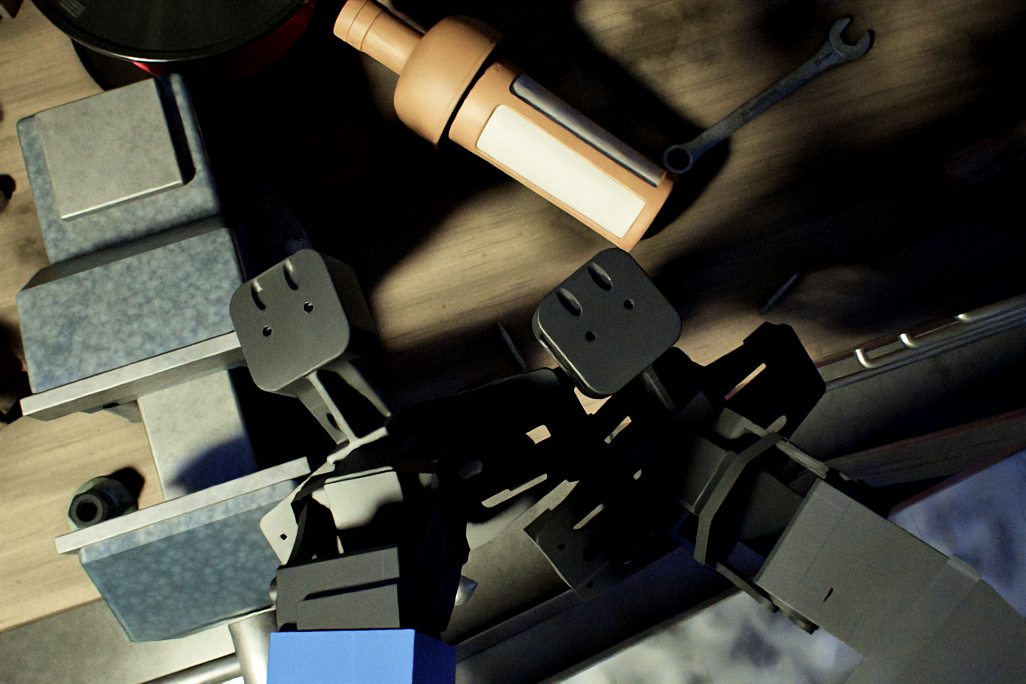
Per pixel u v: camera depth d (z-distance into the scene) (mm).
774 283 741
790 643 719
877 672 369
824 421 1641
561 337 434
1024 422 936
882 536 379
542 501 1599
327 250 730
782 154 758
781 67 771
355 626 350
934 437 1132
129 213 604
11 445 696
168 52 635
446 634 1557
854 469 1368
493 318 727
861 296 742
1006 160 722
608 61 765
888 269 746
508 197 743
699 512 422
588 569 490
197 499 523
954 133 768
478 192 743
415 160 745
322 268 430
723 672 714
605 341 435
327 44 752
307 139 744
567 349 434
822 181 756
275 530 486
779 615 722
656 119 759
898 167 761
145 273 552
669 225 745
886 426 1644
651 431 461
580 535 485
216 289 548
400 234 735
